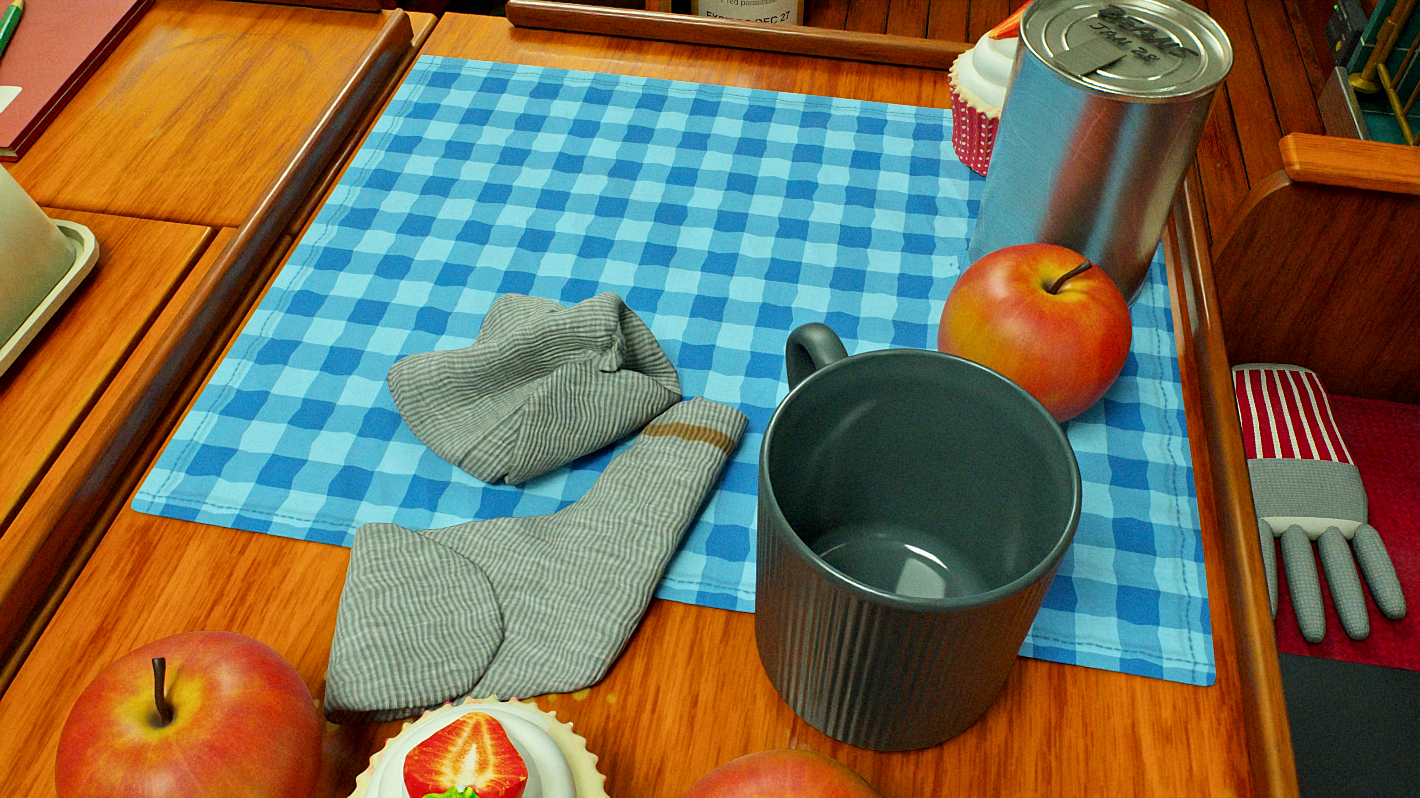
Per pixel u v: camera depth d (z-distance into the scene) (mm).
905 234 474
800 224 478
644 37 573
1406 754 594
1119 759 321
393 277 455
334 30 583
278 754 270
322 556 366
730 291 450
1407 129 937
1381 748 598
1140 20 386
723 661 342
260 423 403
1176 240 474
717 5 1756
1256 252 742
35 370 421
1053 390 358
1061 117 370
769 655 319
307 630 348
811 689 303
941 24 1964
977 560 344
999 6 2006
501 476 378
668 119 528
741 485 386
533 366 385
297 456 393
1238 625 341
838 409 309
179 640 285
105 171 504
